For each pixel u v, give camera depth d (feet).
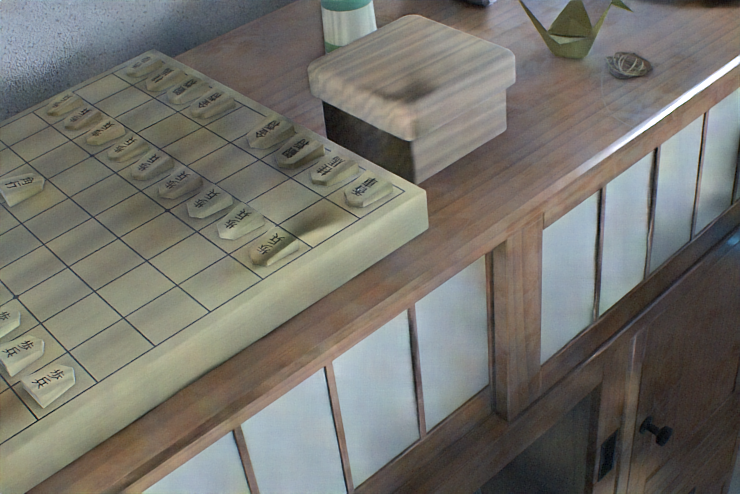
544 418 2.773
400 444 2.435
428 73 2.225
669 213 2.813
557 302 2.561
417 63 2.266
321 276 1.951
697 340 3.367
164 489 1.909
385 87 2.191
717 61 2.597
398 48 2.333
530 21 2.861
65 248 2.025
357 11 2.562
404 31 2.402
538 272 2.410
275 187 2.126
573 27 2.610
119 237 2.035
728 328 3.546
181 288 1.887
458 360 2.457
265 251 1.928
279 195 2.101
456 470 2.527
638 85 2.526
